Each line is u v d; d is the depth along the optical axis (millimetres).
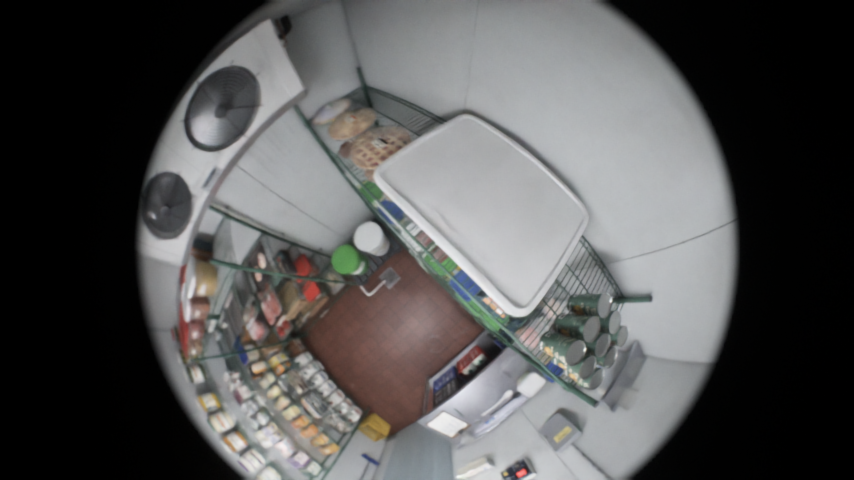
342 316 2019
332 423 1165
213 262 358
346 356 1890
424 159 416
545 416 704
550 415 681
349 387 1775
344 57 497
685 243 141
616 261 440
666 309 251
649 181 196
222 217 551
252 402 519
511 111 406
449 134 439
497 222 376
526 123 404
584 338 304
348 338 1952
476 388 1073
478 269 352
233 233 690
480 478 456
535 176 409
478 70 346
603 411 390
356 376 1825
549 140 389
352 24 301
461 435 948
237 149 272
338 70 552
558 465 270
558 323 421
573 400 648
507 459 533
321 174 1098
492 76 338
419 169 408
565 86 223
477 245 364
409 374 1858
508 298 339
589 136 278
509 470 410
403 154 419
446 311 2052
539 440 543
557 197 395
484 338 1828
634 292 404
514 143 429
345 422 1312
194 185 165
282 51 140
